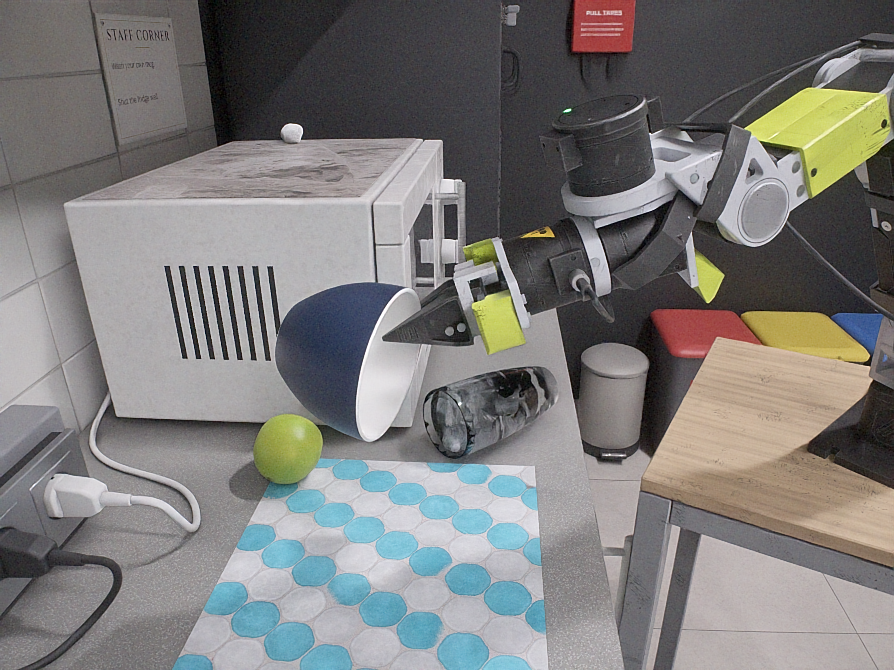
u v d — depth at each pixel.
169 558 0.557
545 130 2.044
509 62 1.971
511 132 2.056
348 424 0.377
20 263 0.656
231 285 0.668
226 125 1.171
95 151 0.778
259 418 0.733
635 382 2.092
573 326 2.310
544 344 0.949
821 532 0.534
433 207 0.913
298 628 0.486
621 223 0.406
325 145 0.973
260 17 1.074
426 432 0.738
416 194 0.723
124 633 0.482
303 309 0.391
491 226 1.190
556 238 0.412
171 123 0.950
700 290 0.425
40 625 0.488
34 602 0.510
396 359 0.455
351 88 1.110
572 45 1.901
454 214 1.186
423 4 1.046
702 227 0.434
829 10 1.831
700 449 0.648
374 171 0.756
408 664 0.456
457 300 0.407
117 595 0.518
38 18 0.666
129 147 0.852
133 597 0.516
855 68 0.465
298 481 0.656
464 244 0.955
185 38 0.993
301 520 0.601
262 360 0.702
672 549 1.800
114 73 0.801
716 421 0.696
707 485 0.595
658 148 0.430
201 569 0.545
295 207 0.628
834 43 1.865
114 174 0.819
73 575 0.538
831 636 1.507
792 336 1.979
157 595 0.518
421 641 0.474
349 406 0.367
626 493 2.034
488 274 0.406
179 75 0.968
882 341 0.606
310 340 0.374
